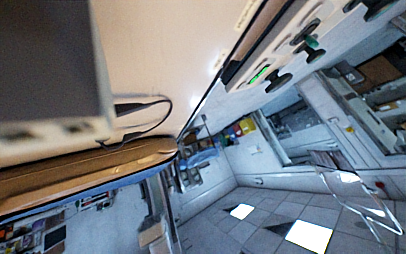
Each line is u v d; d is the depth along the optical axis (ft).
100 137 0.177
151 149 1.000
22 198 0.636
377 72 10.683
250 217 10.060
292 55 0.704
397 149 9.263
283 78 0.747
